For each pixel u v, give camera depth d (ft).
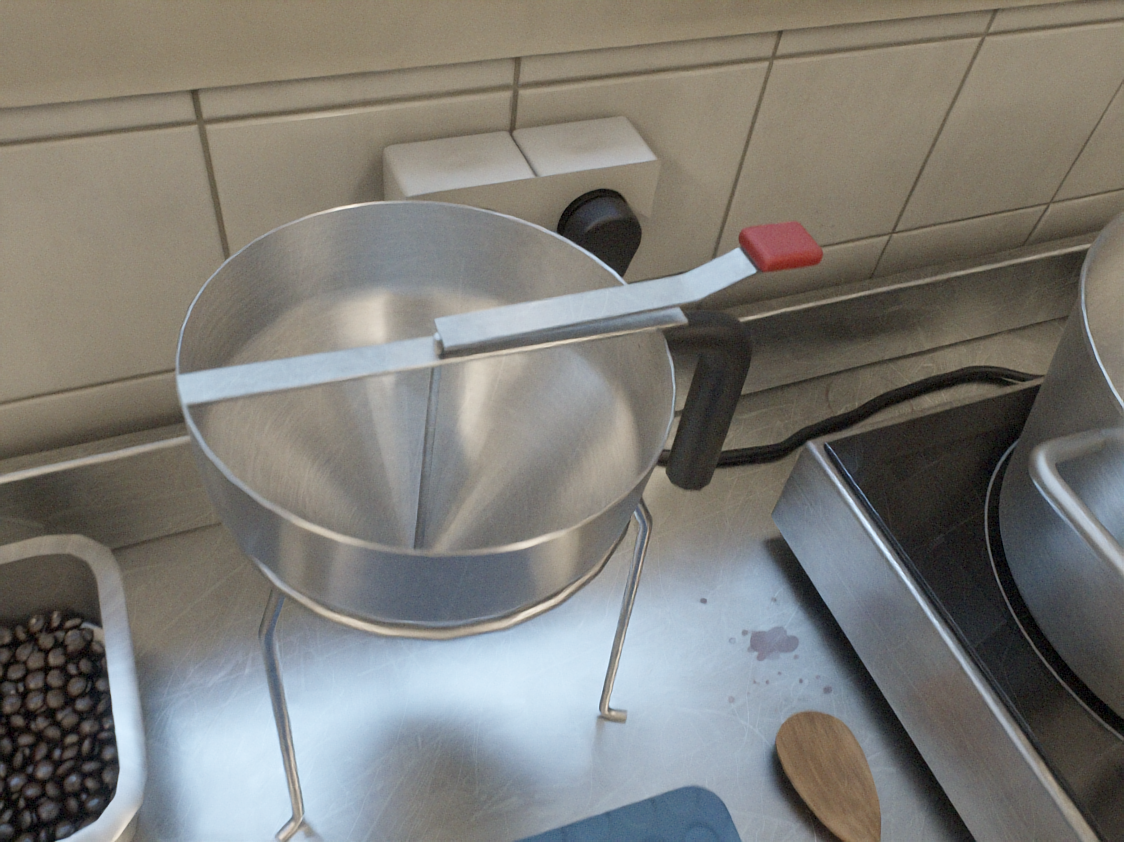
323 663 1.793
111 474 1.733
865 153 2.011
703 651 1.902
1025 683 1.574
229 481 0.958
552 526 1.315
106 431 1.778
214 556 1.910
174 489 1.827
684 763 1.751
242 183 1.501
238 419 1.236
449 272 1.383
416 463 1.458
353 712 1.739
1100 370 1.326
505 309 1.138
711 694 1.845
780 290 2.259
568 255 1.305
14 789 1.533
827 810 1.685
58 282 1.508
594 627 1.908
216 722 1.698
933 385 2.450
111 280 1.543
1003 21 1.876
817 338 2.299
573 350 1.382
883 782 1.772
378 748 1.703
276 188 1.531
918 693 1.723
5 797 1.537
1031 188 2.338
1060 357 1.526
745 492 2.174
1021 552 1.638
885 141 2.008
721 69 1.699
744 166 1.903
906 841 1.707
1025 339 2.635
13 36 1.196
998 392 2.033
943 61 1.898
